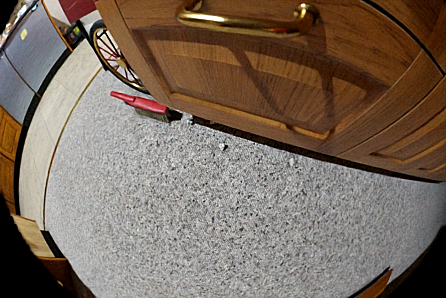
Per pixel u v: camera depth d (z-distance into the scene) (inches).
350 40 3.39
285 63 5.65
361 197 12.22
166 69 8.79
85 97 21.72
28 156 13.87
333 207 12.38
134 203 13.40
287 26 2.76
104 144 16.94
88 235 9.77
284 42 4.69
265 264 10.04
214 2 4.07
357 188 12.91
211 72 7.57
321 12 3.15
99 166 15.34
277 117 9.48
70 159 15.46
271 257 10.44
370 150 8.08
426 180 9.07
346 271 7.11
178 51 6.95
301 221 12.18
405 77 2.90
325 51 4.22
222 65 6.85
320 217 12.07
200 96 10.61
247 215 13.02
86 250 8.06
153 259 10.04
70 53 35.79
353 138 7.79
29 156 13.97
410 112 3.73
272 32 2.86
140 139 17.28
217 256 10.80
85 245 8.55
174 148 16.67
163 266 9.69
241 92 8.24
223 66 6.89
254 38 5.27
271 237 11.65
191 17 3.14
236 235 12.00
